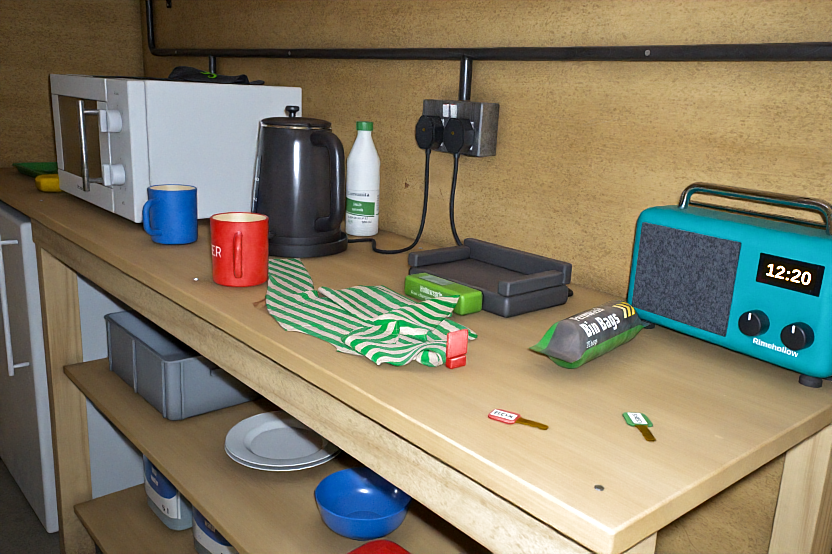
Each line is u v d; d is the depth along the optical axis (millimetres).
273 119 1206
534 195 1181
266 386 896
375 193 1402
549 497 539
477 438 621
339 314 924
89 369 1693
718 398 730
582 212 1115
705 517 1028
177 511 1695
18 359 1863
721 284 823
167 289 1041
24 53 2092
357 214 1400
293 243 1218
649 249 897
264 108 1476
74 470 1783
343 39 1510
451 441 615
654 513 533
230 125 1437
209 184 1436
